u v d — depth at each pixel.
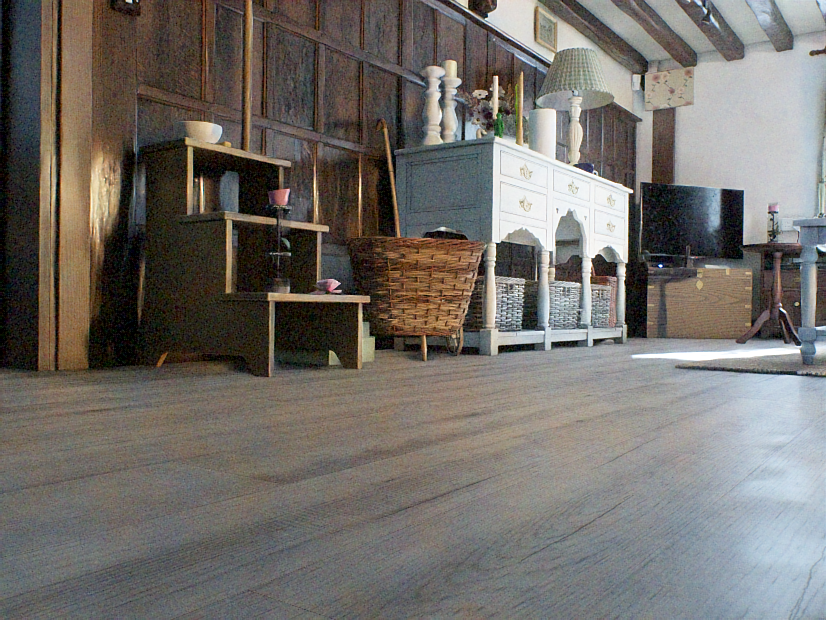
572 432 1.143
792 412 1.401
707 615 0.462
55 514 0.666
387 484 0.794
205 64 2.499
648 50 5.636
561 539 0.611
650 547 0.594
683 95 5.672
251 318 2.001
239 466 0.874
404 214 3.228
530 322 3.657
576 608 0.471
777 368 2.324
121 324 2.253
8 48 2.151
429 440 1.060
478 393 1.652
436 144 3.121
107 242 2.213
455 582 0.513
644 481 0.822
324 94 2.987
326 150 3.002
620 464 0.911
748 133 5.486
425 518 0.668
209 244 2.103
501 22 4.190
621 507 0.713
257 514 0.674
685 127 5.751
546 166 3.363
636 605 0.477
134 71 2.278
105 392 1.587
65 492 0.744
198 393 1.589
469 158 3.049
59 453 0.937
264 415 1.282
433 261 2.562
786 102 5.339
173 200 2.199
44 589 0.492
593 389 1.763
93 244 2.177
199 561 0.549
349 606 0.470
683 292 5.045
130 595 0.483
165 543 0.589
